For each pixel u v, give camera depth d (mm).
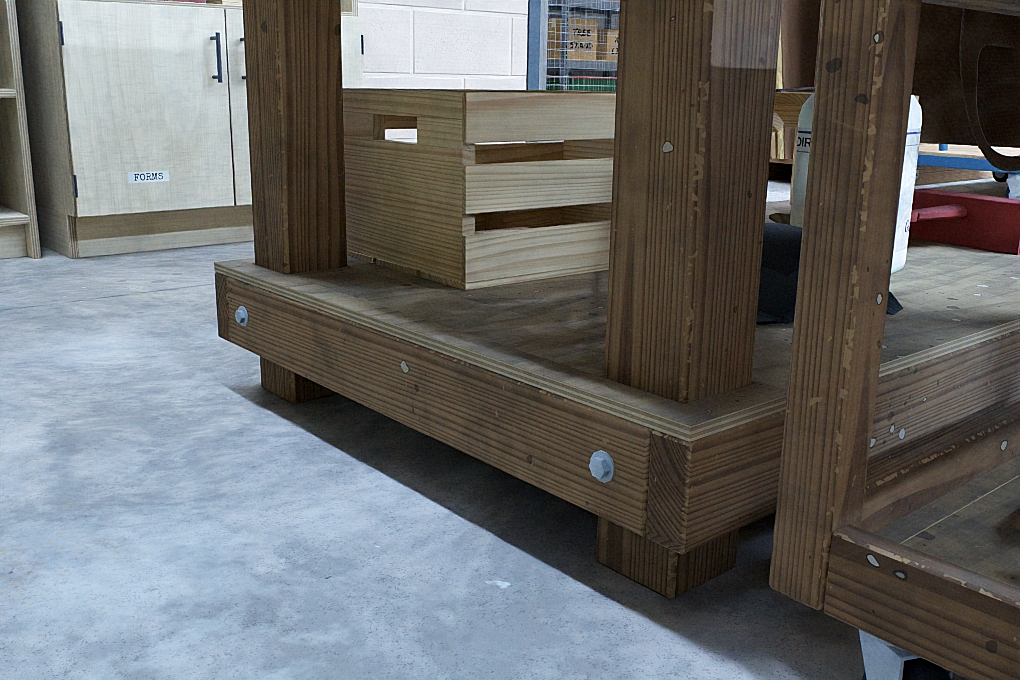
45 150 2220
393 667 692
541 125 1137
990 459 737
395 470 1042
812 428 552
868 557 538
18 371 1361
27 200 2157
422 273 1184
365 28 2953
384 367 984
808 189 530
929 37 2046
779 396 758
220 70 2219
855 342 529
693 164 697
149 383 1319
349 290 1108
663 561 782
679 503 707
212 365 1407
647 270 746
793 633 743
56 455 1064
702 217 707
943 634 511
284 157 1162
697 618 763
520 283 1163
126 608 761
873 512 627
